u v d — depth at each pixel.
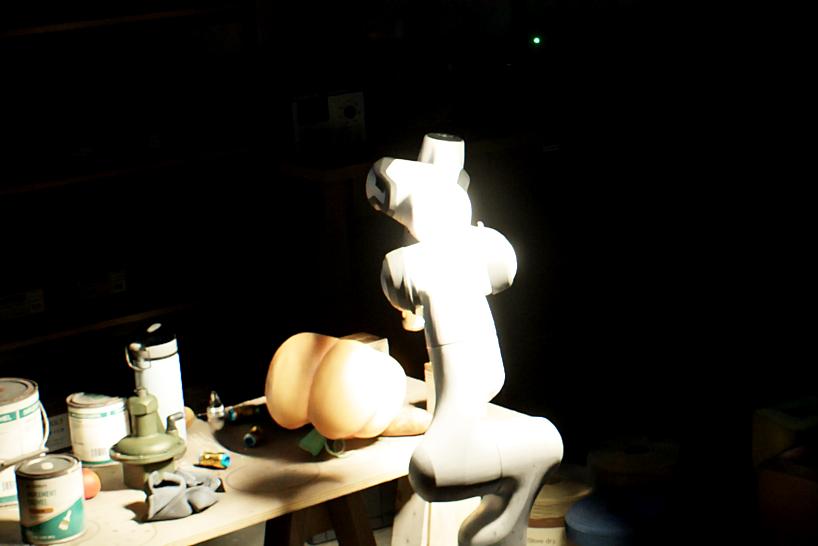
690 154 7.286
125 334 5.202
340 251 5.487
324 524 3.927
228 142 5.488
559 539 4.255
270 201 5.476
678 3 7.163
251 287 5.468
